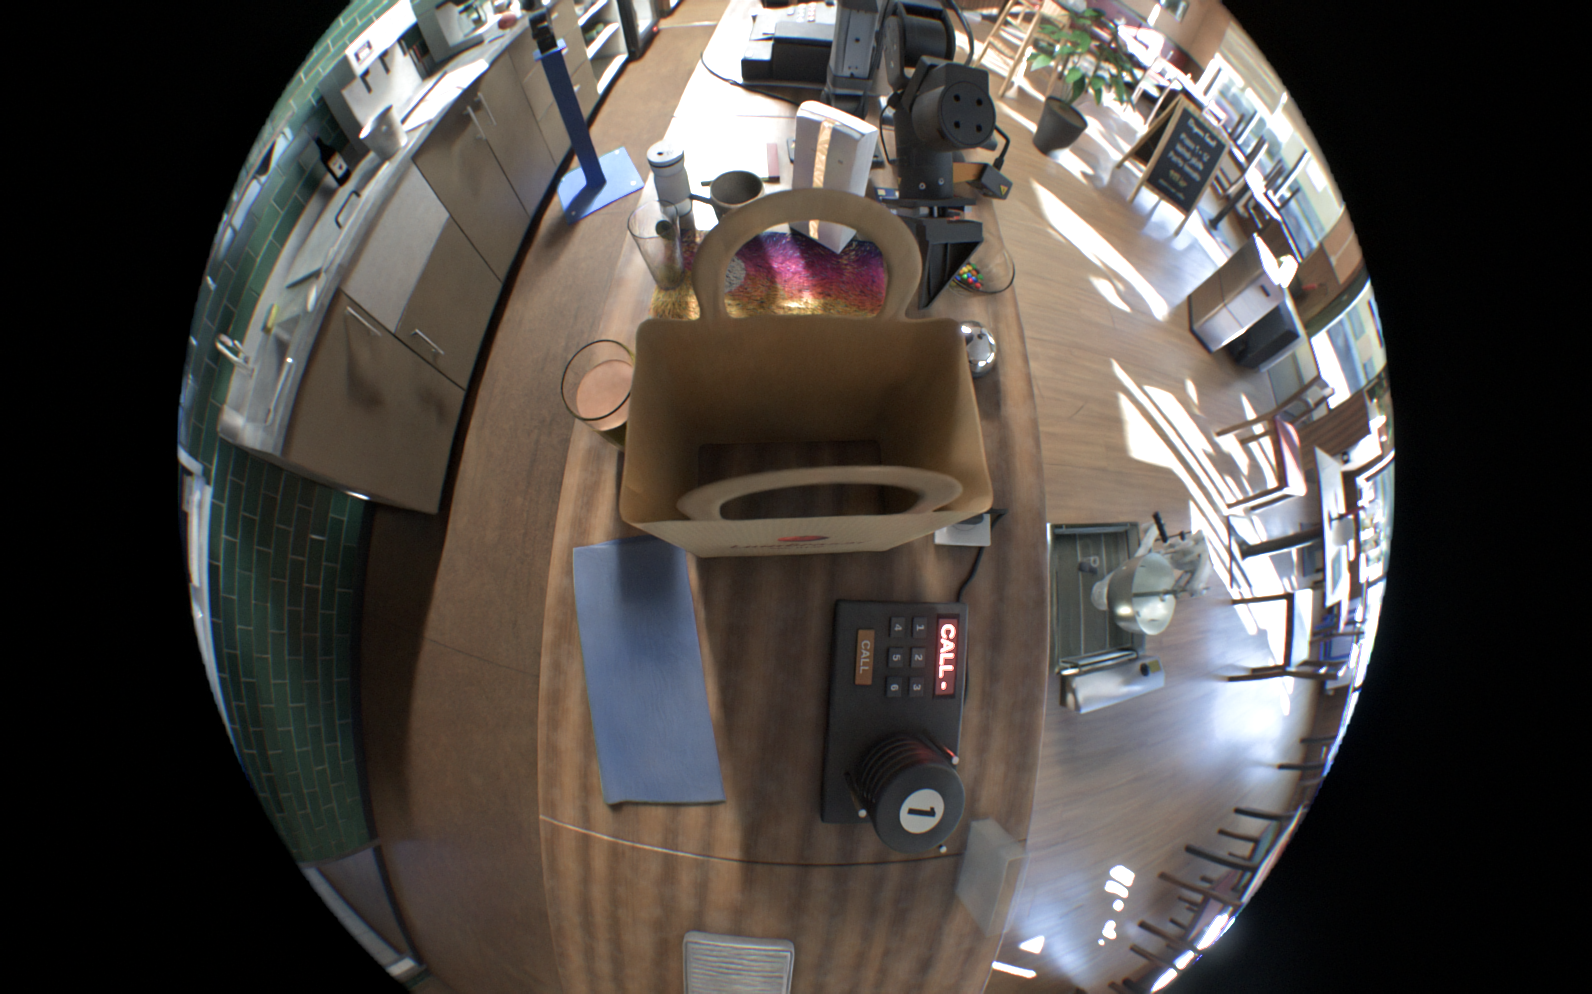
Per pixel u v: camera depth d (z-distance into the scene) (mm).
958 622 452
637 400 281
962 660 442
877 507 517
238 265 376
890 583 493
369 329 837
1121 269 1865
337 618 1069
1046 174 2044
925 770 326
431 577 1314
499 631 1284
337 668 1015
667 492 363
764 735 442
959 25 2737
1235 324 1473
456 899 911
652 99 2091
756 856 399
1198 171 1580
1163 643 1325
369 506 1322
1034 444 547
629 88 2144
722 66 788
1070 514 1469
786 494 518
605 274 1688
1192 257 2016
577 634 463
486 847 1032
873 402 429
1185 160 1587
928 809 315
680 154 526
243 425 527
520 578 1341
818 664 466
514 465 1450
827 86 556
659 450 340
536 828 1090
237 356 493
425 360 1161
